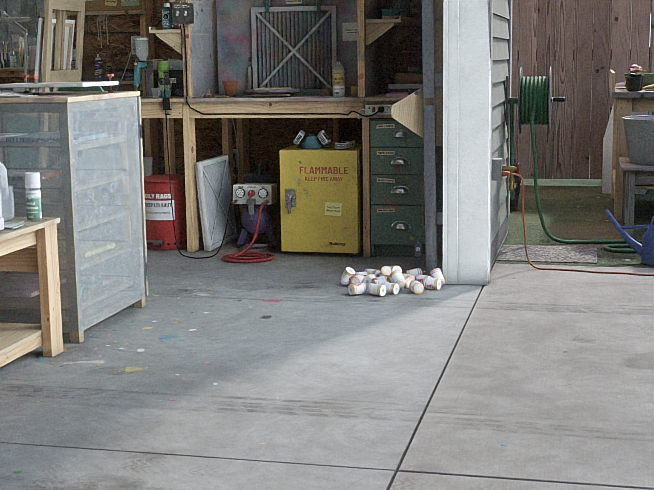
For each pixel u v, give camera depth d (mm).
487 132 5132
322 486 2826
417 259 5939
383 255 6053
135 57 7168
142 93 7197
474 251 5235
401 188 5902
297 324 4537
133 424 3325
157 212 6300
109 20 7167
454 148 5166
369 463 2980
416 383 3700
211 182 6384
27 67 7013
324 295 5079
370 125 5904
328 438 3180
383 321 4567
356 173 5945
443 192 5197
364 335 4343
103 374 3857
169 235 6323
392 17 5970
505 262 5818
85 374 3860
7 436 3235
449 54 5102
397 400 3520
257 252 6081
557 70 9046
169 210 6299
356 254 6098
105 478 2900
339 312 4738
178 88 6465
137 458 3042
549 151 9165
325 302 4935
